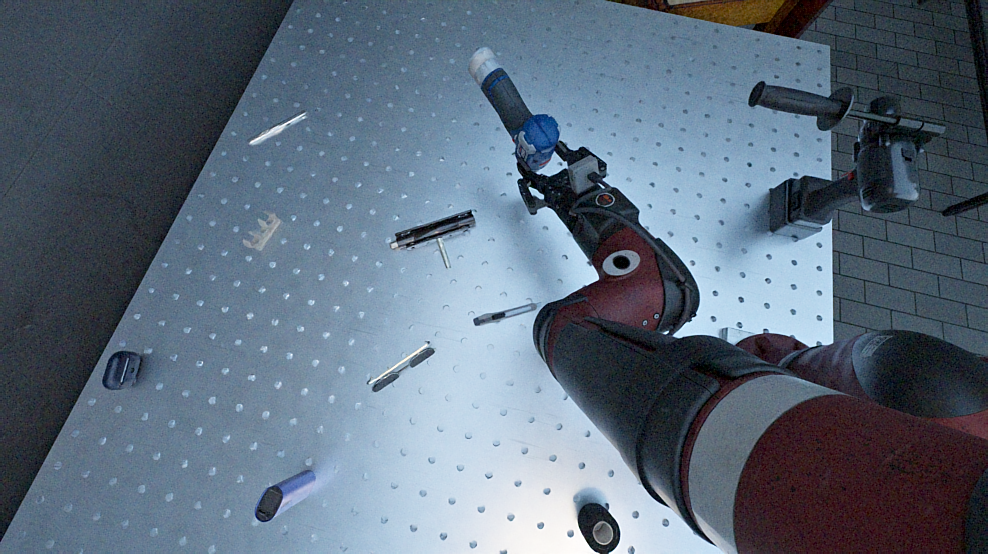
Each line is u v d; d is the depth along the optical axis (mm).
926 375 339
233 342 690
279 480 628
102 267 767
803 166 821
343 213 768
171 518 609
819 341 713
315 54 881
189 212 762
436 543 607
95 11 659
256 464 634
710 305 728
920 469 108
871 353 394
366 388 672
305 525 610
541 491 631
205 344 688
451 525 614
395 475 633
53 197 662
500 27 916
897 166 551
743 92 875
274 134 817
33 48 594
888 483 109
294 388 670
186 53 831
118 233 781
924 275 1553
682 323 424
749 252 761
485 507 622
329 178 790
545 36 911
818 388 160
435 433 653
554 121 553
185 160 888
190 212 762
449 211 774
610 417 235
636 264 439
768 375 176
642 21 930
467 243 754
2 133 583
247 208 779
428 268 738
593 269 744
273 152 805
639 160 817
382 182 790
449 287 728
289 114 833
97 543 597
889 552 100
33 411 709
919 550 96
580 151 594
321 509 617
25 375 683
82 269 732
